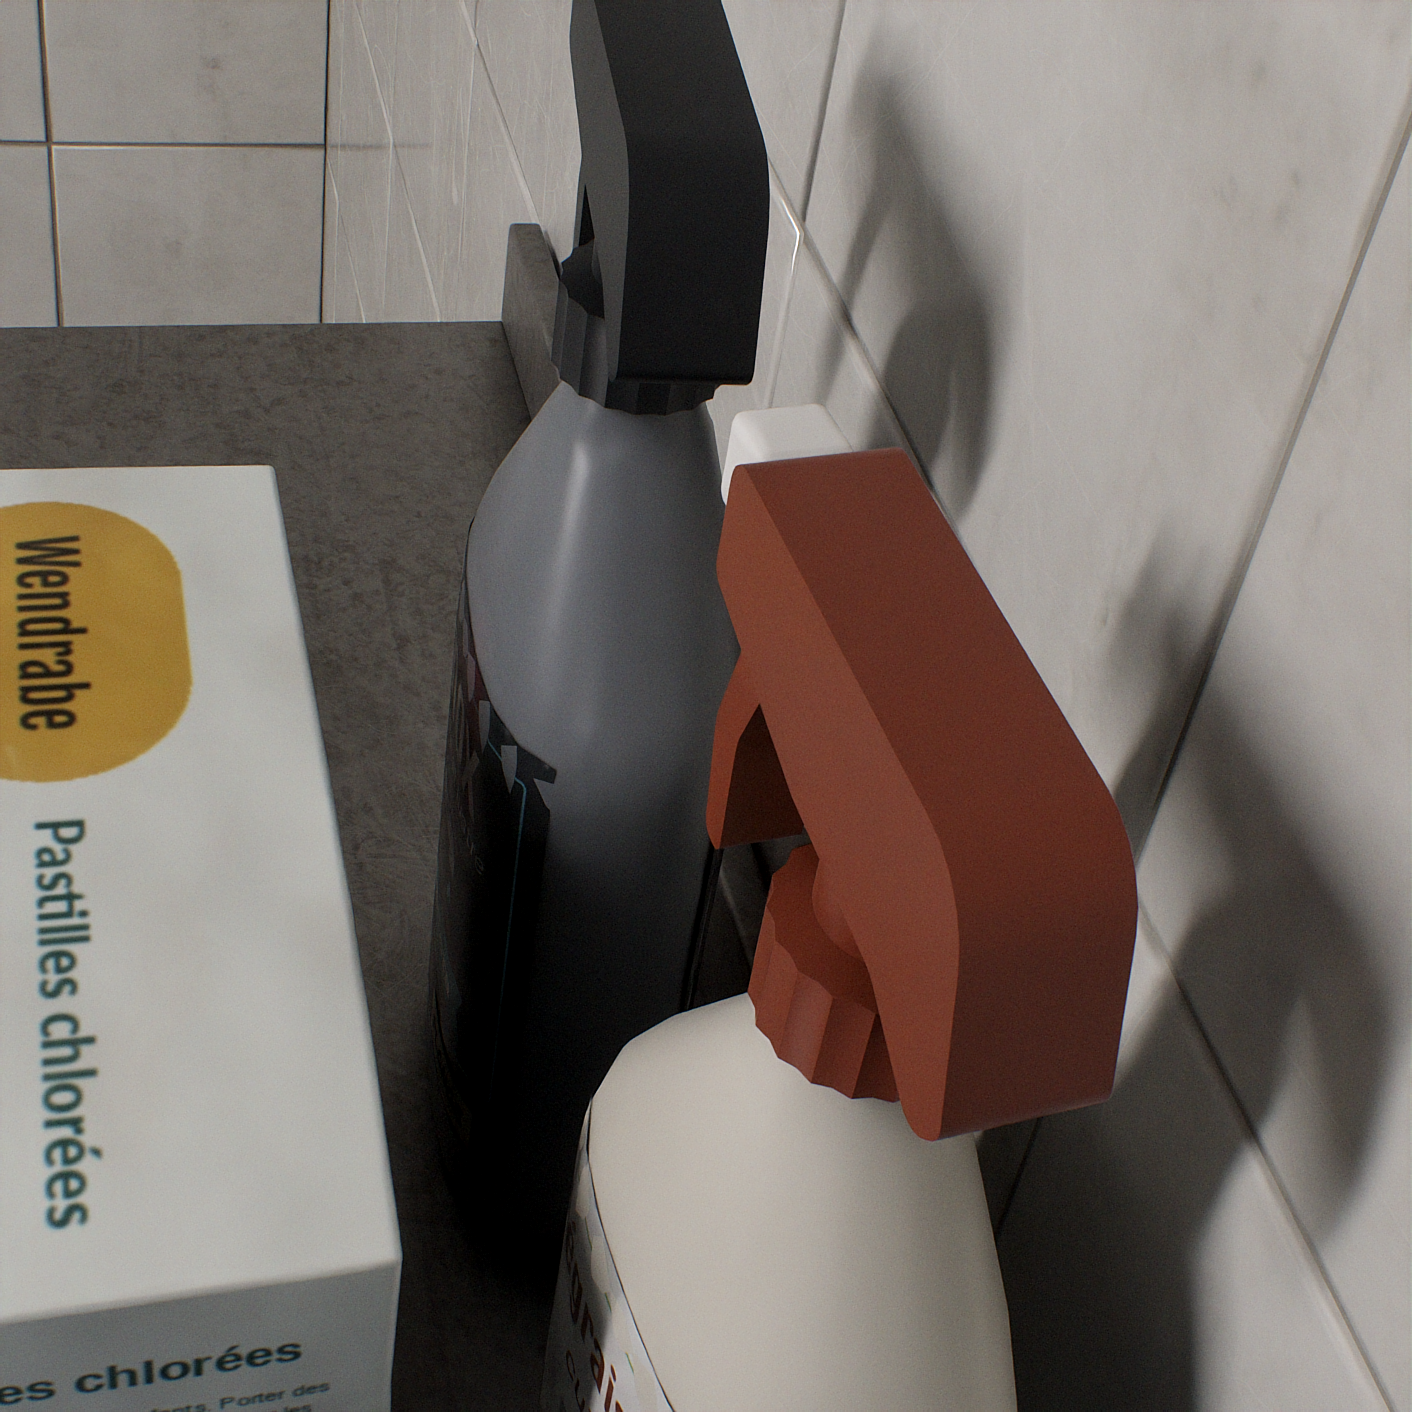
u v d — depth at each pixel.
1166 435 0.341
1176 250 0.335
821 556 0.279
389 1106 0.538
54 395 0.728
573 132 0.729
